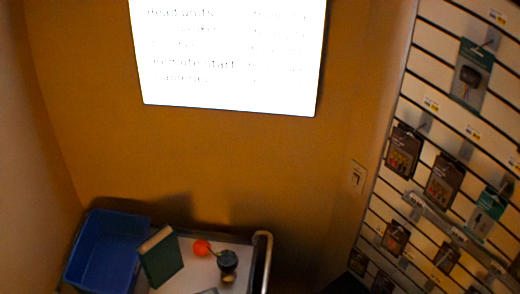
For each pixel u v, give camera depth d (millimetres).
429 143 1040
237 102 1229
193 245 1570
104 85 1311
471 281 1076
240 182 1542
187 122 1379
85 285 1330
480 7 742
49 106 1401
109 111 1385
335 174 1458
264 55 1113
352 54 1138
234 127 1370
